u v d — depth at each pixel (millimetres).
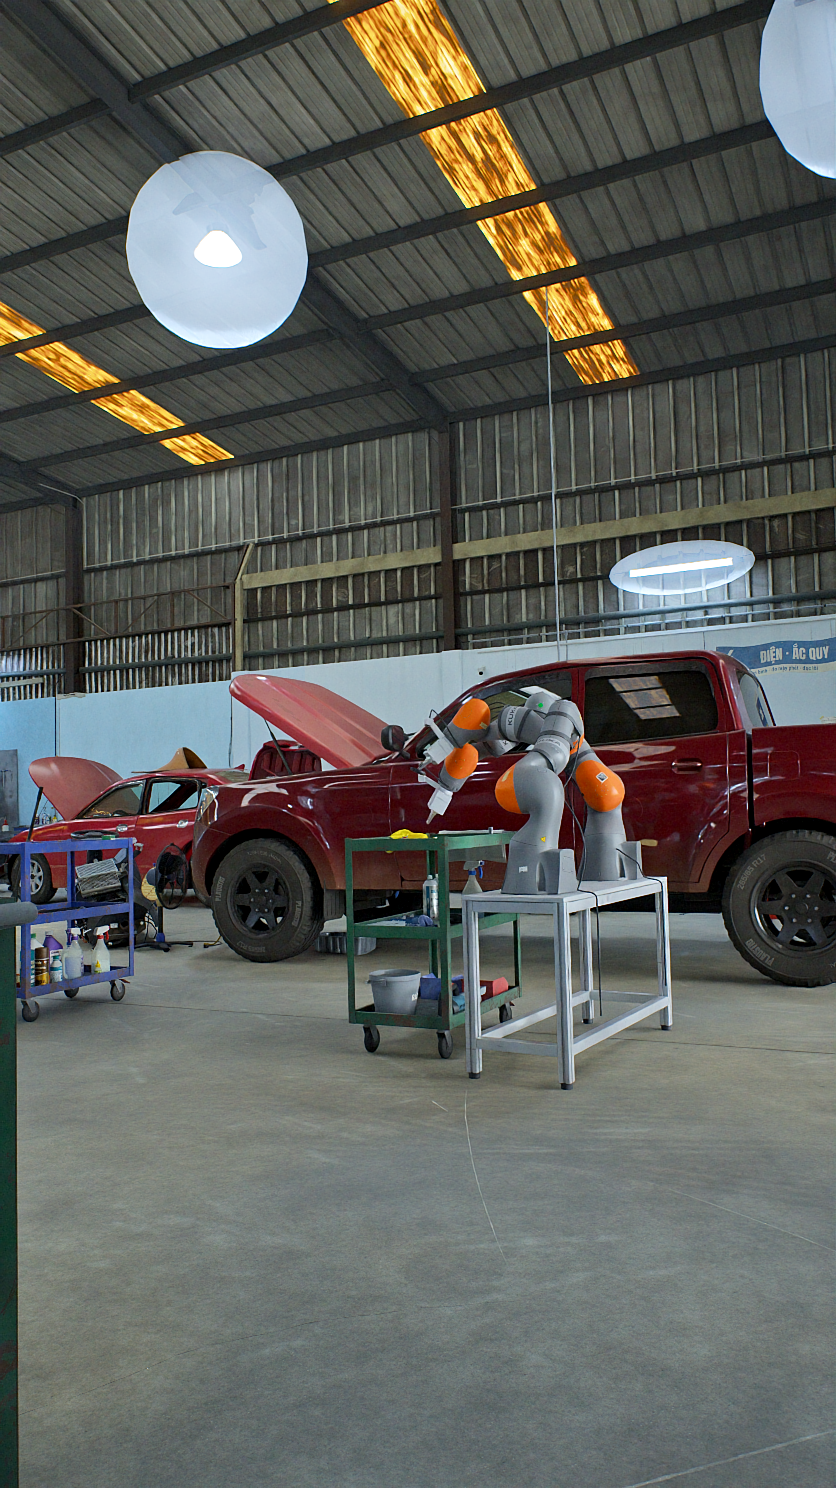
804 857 5284
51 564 17162
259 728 14990
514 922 4568
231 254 9554
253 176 9007
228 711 15234
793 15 7589
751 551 12387
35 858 11941
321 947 7106
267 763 11092
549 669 6120
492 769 6048
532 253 10628
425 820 6210
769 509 12084
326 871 6488
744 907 5397
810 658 11812
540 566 13473
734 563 12085
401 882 6312
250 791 6801
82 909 5158
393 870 6323
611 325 11927
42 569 17249
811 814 5289
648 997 4391
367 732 7083
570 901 3556
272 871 6674
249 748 15010
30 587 17358
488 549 13579
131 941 5451
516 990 4498
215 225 9505
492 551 13554
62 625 17018
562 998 3490
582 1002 4457
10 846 4895
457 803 6115
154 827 11039
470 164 9394
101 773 13084
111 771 13373
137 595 16369
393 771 6354
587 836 4322
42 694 17152
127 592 16457
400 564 14125
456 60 8246
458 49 8166
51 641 16717
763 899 5425
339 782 6514
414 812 6247
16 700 17367
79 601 16783
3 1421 1222
